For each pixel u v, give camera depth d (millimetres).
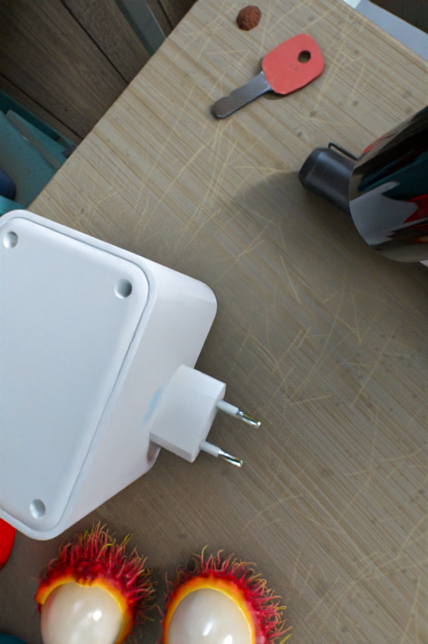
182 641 148
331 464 170
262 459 178
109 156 206
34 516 131
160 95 199
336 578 168
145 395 146
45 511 130
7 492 134
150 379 144
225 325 185
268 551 176
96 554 183
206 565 175
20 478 133
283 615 173
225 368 185
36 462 131
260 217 183
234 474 182
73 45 865
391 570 162
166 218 196
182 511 188
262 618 166
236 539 180
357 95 172
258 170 184
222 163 189
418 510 160
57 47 852
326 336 172
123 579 178
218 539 182
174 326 145
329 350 172
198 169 192
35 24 791
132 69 1013
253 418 160
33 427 132
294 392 175
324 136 176
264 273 181
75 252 130
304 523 172
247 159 185
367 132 171
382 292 167
